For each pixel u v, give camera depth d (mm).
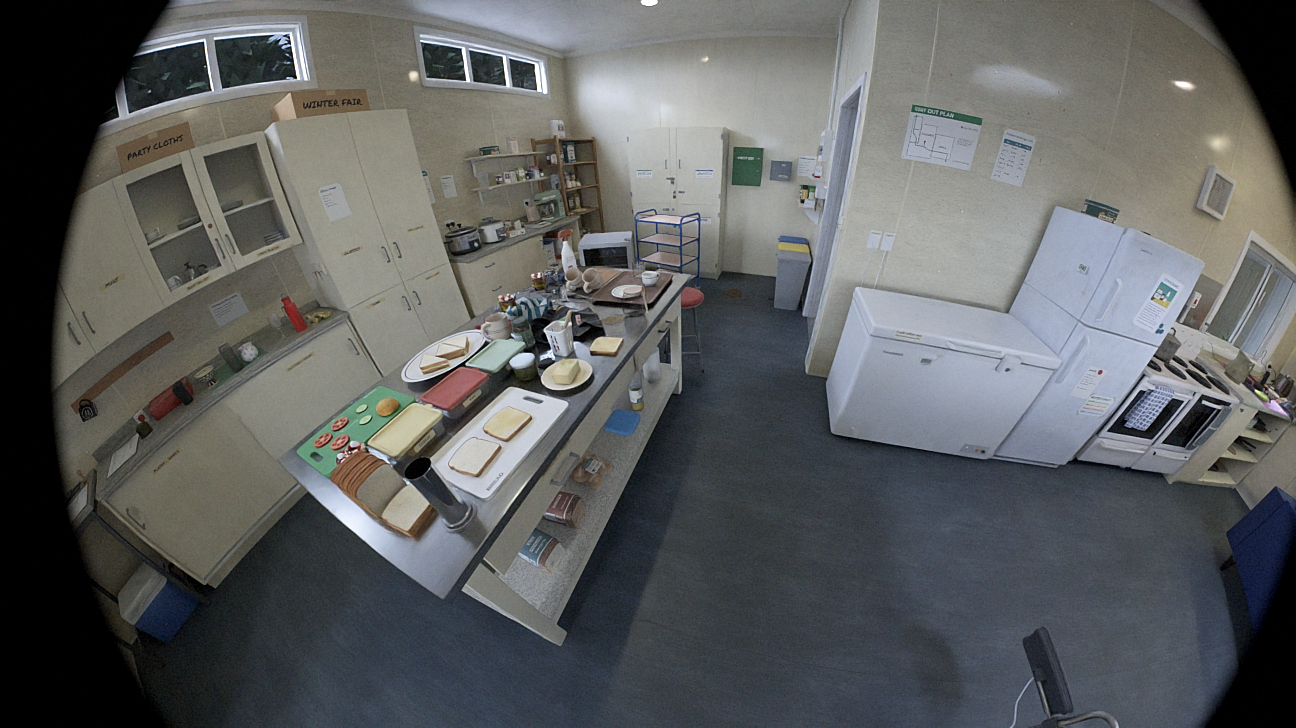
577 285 1674
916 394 1611
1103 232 986
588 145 4060
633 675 996
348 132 1326
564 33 2697
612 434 1708
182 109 575
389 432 744
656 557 1389
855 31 1691
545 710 873
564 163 3524
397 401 894
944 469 1724
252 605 877
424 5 1547
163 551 603
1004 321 1561
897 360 1538
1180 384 1004
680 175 3613
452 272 2347
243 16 625
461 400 864
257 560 1067
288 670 727
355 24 1289
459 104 2375
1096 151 1068
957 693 825
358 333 1732
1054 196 1308
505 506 658
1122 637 741
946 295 1870
